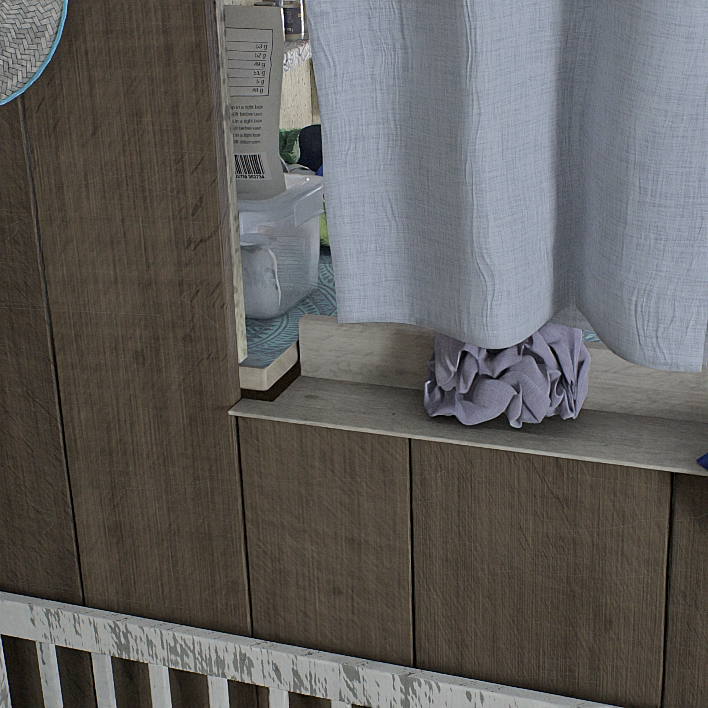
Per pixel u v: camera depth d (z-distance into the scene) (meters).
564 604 1.519
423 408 1.563
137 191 1.522
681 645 1.489
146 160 1.504
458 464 1.503
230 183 1.515
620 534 1.465
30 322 1.640
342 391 1.614
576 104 1.295
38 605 1.734
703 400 1.499
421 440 1.508
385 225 1.365
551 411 1.498
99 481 1.688
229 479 1.618
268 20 1.634
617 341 1.294
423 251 1.348
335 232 1.364
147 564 1.708
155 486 1.660
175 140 1.483
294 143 3.453
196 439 1.614
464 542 1.536
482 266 1.284
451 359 1.511
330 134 1.325
